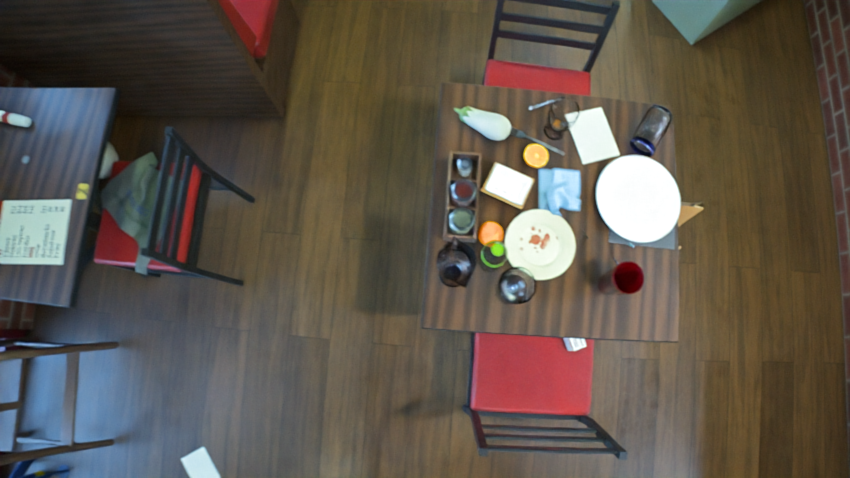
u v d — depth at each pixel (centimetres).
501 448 129.5
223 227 223.4
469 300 143.2
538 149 148.8
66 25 155.4
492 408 163.9
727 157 232.1
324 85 237.2
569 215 148.2
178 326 214.5
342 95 236.1
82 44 167.8
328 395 209.6
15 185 149.2
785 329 215.7
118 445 203.5
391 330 215.2
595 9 158.0
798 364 212.4
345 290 218.4
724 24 247.6
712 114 236.5
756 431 206.5
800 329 215.7
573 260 145.6
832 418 207.4
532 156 148.3
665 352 213.8
